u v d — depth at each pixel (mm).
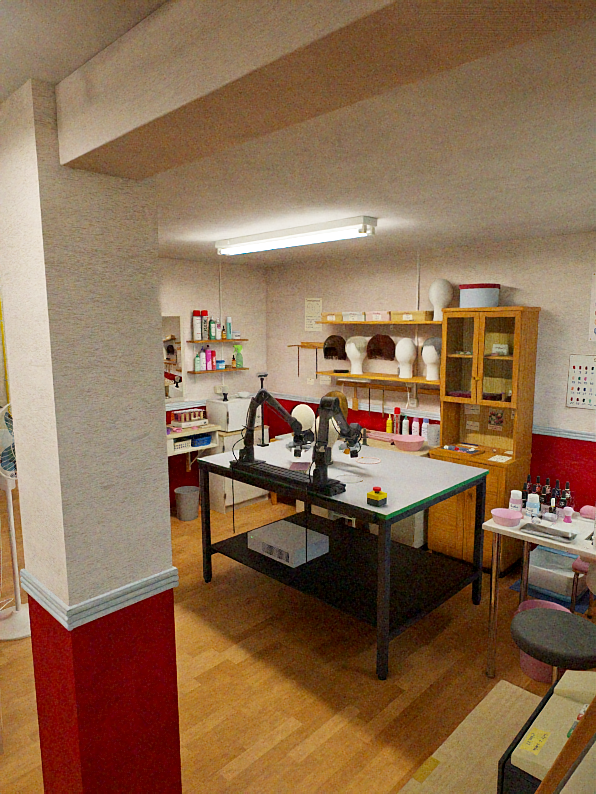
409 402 4289
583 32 1006
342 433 2953
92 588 1400
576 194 2313
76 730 1417
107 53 1045
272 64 758
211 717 2323
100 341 1352
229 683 2541
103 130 1087
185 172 1935
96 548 1397
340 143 1628
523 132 1542
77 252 1290
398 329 4337
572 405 3476
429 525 3844
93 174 1299
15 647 2833
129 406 1425
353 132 1534
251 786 1978
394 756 2110
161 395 1492
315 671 2624
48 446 1340
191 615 3131
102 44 1039
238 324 5163
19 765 2078
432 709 2363
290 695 2457
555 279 3471
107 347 1366
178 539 4224
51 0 896
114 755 1494
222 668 2651
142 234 1405
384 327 4429
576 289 3391
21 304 1364
